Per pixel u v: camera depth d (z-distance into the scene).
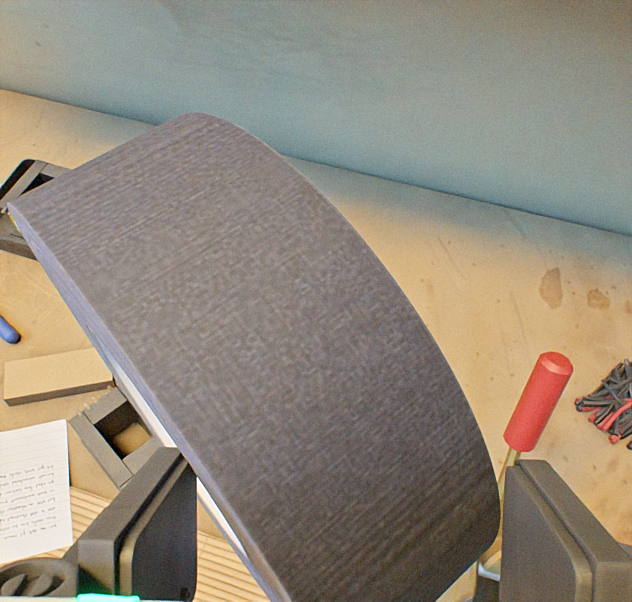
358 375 0.099
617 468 0.506
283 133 0.664
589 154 0.590
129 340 0.093
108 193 0.112
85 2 0.593
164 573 0.101
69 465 0.474
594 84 0.532
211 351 0.094
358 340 0.100
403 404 0.102
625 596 0.080
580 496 0.491
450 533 0.112
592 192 0.625
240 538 0.116
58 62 0.662
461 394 0.107
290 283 0.100
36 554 0.433
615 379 0.547
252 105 0.643
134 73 0.648
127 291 0.097
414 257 0.615
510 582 0.114
